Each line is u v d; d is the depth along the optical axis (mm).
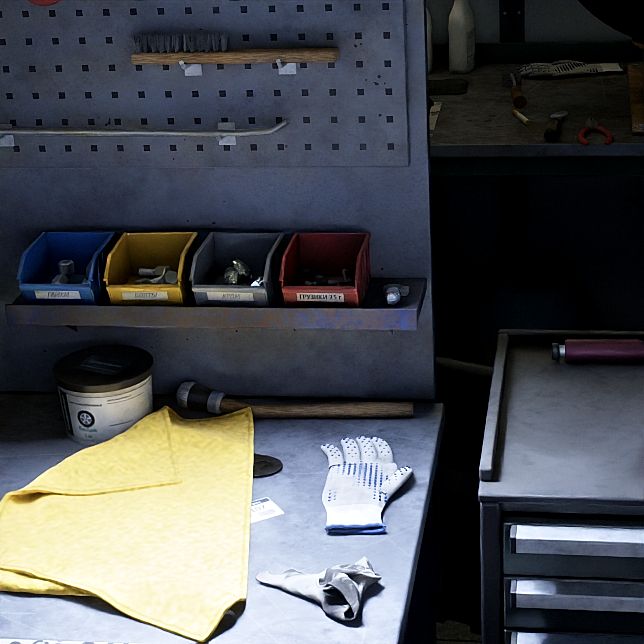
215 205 2230
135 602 1820
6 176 2263
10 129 2187
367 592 1834
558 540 1836
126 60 2152
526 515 2007
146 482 2096
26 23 2154
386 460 2102
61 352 2361
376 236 2210
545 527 1862
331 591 1815
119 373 2211
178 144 2188
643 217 3965
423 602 2363
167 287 2126
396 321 2090
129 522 2007
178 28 2123
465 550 2965
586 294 3699
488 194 4005
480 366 2855
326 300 2106
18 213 2283
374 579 1830
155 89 2162
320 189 2196
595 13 3345
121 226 2265
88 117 2193
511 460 1937
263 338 2299
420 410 2273
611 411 2047
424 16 2080
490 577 1907
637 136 3214
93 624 1802
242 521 1994
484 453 1919
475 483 2918
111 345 2301
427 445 2171
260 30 2107
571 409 2059
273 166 2179
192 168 2214
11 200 2277
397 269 2224
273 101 2142
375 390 2304
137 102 2173
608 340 2176
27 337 2360
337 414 2253
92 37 2147
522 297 3623
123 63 2155
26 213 2281
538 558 1884
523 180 3975
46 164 2231
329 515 1984
